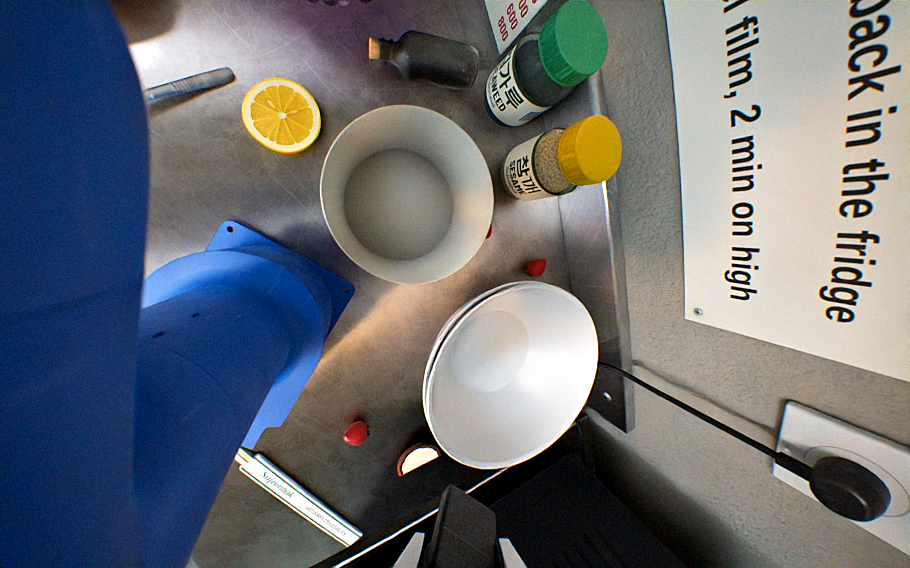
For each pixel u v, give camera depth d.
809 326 0.171
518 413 0.314
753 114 0.164
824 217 0.149
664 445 0.336
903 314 0.129
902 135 0.112
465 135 0.214
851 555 0.178
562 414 0.298
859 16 0.111
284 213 0.238
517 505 0.365
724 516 0.280
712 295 0.227
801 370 0.185
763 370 0.209
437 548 0.128
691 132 0.201
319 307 0.196
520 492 0.381
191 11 0.188
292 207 0.240
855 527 0.173
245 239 0.226
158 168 0.199
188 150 0.205
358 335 0.281
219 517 0.259
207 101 0.204
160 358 0.081
